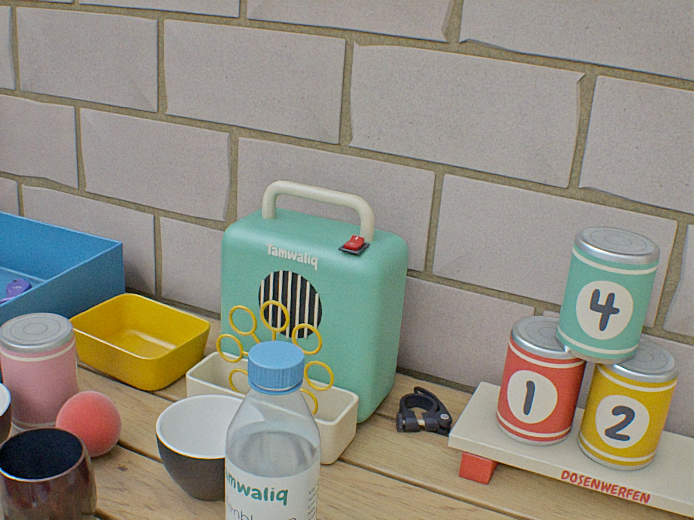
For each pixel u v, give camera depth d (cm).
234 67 88.2
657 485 66.3
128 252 104.5
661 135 71.0
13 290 99.6
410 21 77.8
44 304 86.1
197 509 66.7
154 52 92.1
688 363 76.9
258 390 51.9
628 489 66.2
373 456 75.7
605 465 68.6
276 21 84.1
